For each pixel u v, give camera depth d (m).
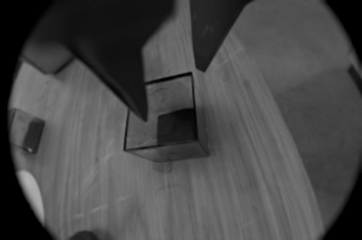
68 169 0.254
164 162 0.216
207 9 0.110
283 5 1.453
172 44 0.310
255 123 0.206
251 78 0.234
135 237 0.185
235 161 0.193
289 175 0.171
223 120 0.219
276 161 0.181
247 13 1.522
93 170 0.240
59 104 0.335
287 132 0.190
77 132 0.283
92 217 0.209
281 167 0.177
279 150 0.185
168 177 0.206
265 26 1.390
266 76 1.181
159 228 0.183
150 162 0.221
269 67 1.205
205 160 0.203
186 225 0.178
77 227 0.208
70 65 0.390
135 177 0.218
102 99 0.299
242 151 0.196
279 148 0.186
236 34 0.278
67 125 0.299
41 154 0.289
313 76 1.080
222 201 0.179
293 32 1.284
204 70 0.140
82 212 0.216
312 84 1.059
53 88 0.370
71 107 0.317
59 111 0.324
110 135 0.259
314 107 0.994
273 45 1.280
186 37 0.308
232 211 0.172
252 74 0.236
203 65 0.137
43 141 0.302
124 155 0.237
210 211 0.178
